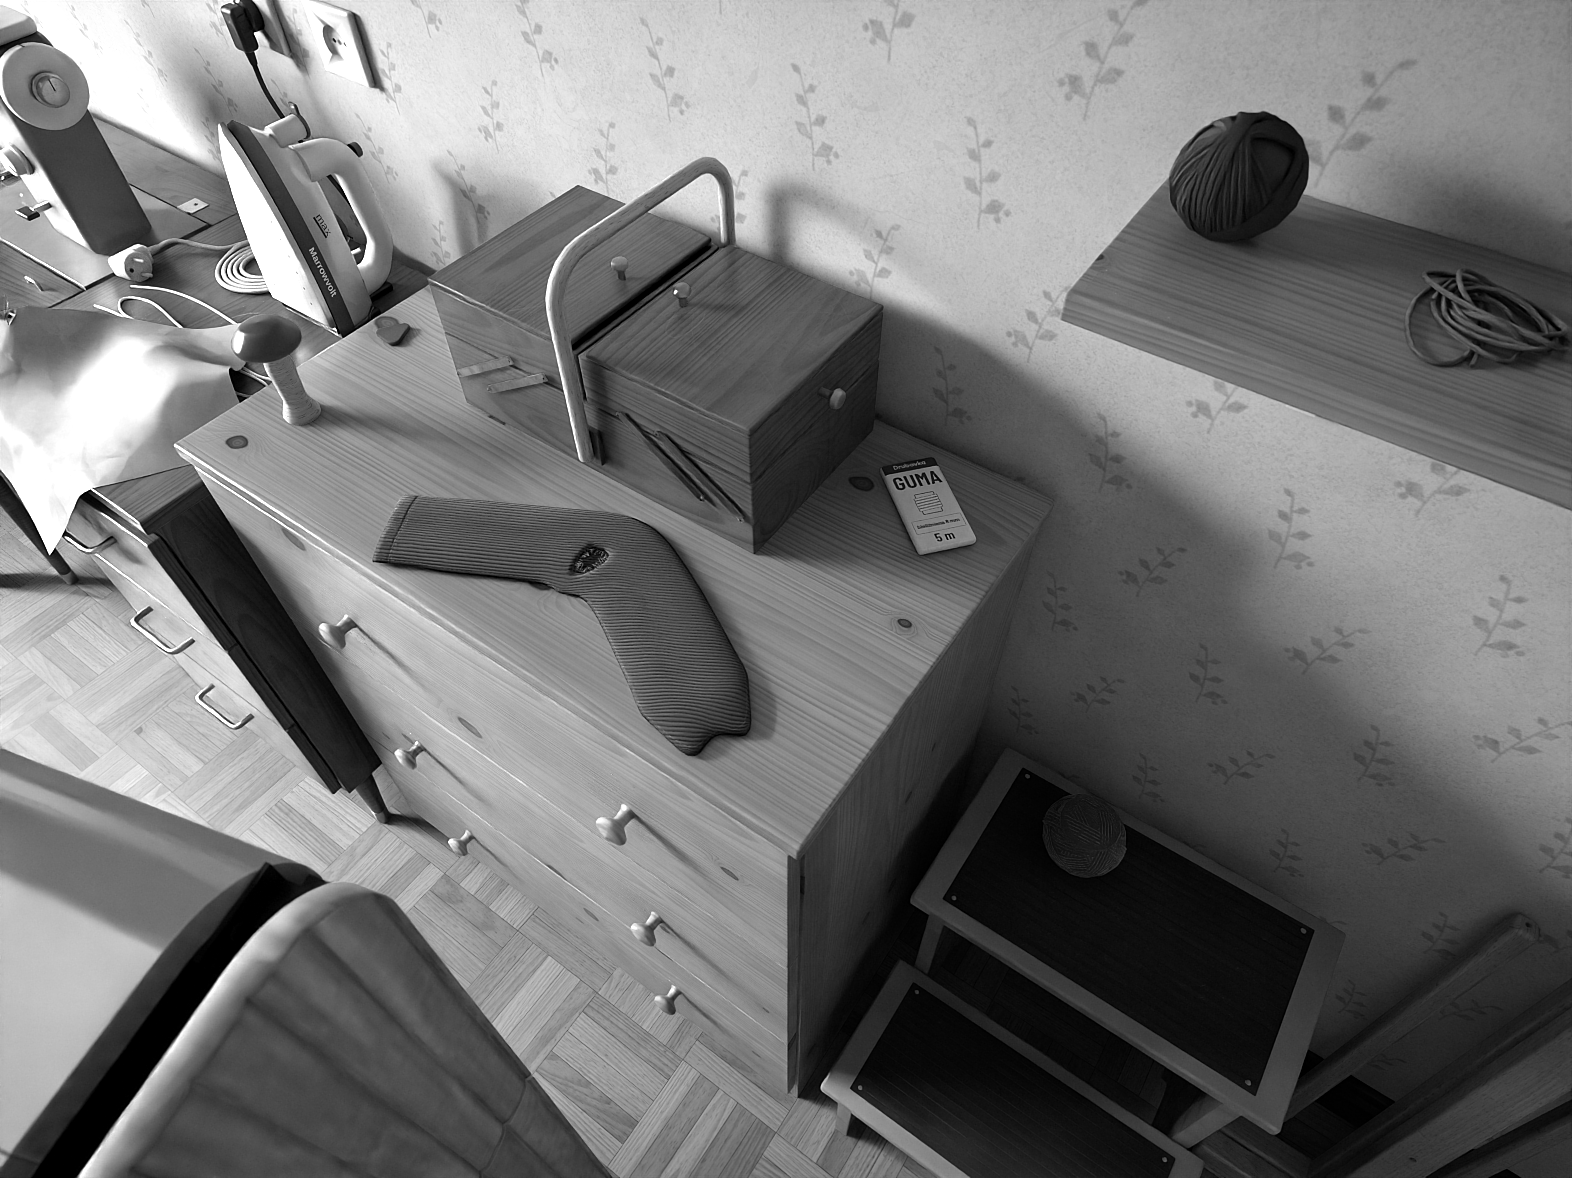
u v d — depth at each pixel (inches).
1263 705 37.69
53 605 74.84
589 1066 54.42
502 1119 26.37
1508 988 39.96
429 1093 21.42
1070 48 26.32
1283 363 20.86
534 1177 30.18
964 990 57.02
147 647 72.37
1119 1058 54.72
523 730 35.54
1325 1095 52.33
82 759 66.48
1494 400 20.11
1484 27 21.15
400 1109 20.49
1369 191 24.42
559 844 43.83
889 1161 51.53
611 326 33.54
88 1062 14.31
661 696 30.08
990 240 31.50
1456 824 35.96
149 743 67.27
